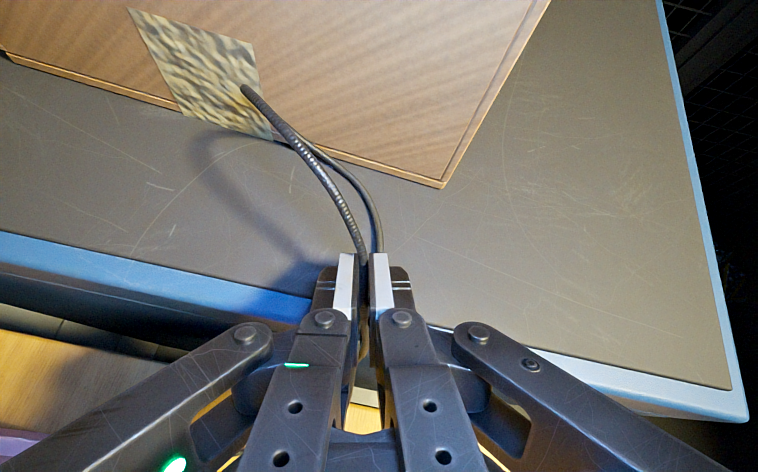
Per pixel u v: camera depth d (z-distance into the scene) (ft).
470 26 0.338
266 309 0.496
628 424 0.210
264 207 0.541
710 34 2.505
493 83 0.386
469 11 0.326
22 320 1.930
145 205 0.520
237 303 0.495
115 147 0.550
